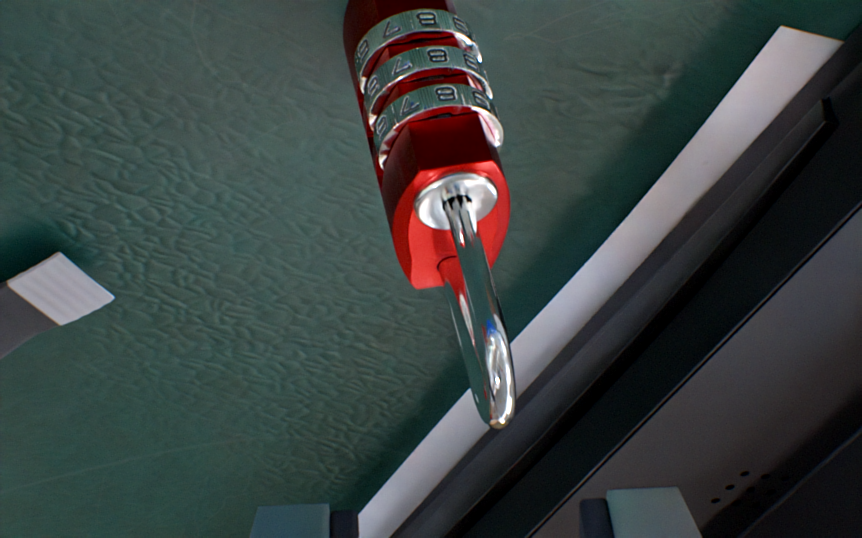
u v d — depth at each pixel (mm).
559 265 303
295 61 259
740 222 279
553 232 297
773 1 268
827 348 291
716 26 270
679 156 287
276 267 290
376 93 239
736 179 285
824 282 278
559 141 281
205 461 324
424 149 232
